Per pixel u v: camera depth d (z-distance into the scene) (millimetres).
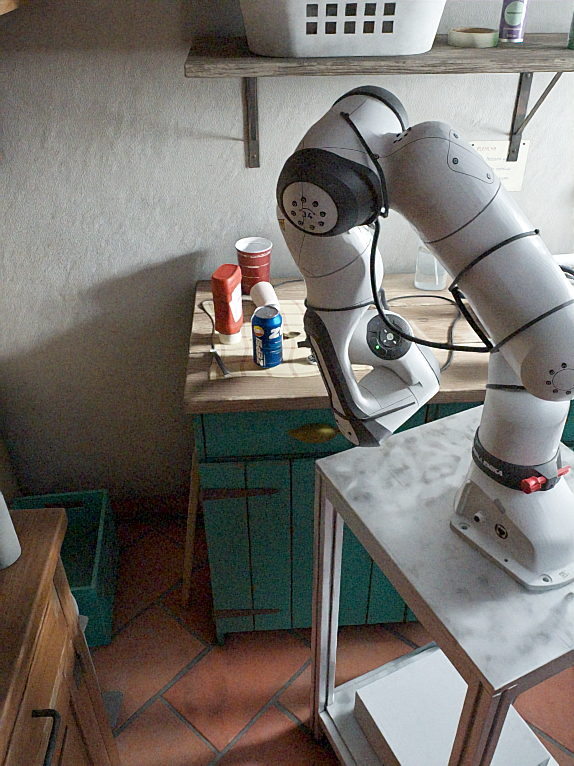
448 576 946
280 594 1695
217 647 1830
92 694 1205
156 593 1976
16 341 1820
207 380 1363
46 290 1741
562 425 909
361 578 1681
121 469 2101
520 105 1552
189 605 1941
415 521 1032
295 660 1797
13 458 2048
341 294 912
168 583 2005
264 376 1373
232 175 1604
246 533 1562
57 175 1577
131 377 1910
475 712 879
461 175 729
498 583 936
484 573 950
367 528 1023
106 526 1927
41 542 960
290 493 1517
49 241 1667
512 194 1676
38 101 1484
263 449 1449
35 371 1878
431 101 1538
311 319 944
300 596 1706
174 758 1589
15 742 823
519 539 939
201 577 2023
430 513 1046
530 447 909
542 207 1701
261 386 1345
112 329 1818
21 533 974
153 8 1397
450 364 1409
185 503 2197
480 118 1567
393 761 1364
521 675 824
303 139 775
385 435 1037
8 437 2002
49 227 1647
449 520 1034
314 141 752
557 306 761
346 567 1654
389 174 746
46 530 979
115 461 2081
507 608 902
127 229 1663
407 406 1035
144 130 1533
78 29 1410
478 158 745
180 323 1822
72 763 1071
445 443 1184
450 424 1228
